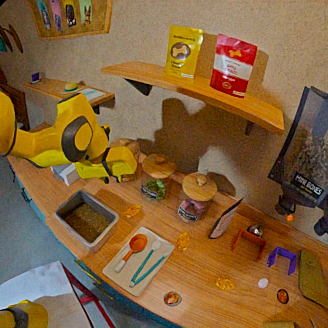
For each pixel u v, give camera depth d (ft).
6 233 4.182
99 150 1.608
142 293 1.697
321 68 1.208
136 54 2.277
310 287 1.682
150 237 2.248
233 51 1.411
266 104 1.711
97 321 3.149
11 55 4.366
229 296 1.718
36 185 3.063
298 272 1.896
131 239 2.089
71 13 2.269
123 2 1.823
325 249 2.018
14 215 4.751
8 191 5.396
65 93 2.741
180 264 2.033
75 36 2.500
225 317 1.494
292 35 1.202
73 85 2.794
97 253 1.973
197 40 1.521
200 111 2.281
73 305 1.510
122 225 2.329
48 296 1.501
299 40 1.194
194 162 2.735
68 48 2.824
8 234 4.180
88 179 3.434
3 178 5.787
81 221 2.203
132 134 3.109
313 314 1.523
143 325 3.303
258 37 1.389
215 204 2.802
